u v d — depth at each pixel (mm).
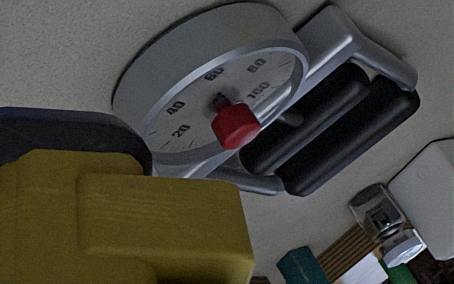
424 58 473
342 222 652
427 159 593
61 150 61
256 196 528
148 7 323
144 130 346
